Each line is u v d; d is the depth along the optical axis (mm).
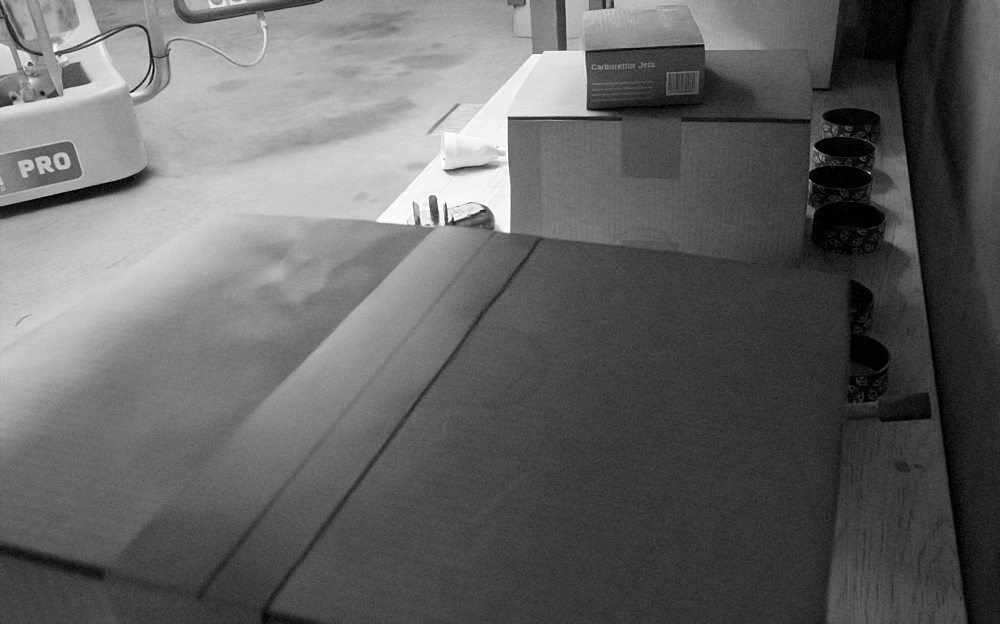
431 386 315
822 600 229
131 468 289
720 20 1296
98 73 1840
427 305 361
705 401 298
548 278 374
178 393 322
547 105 834
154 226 1670
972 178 1038
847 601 545
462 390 312
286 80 2382
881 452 653
